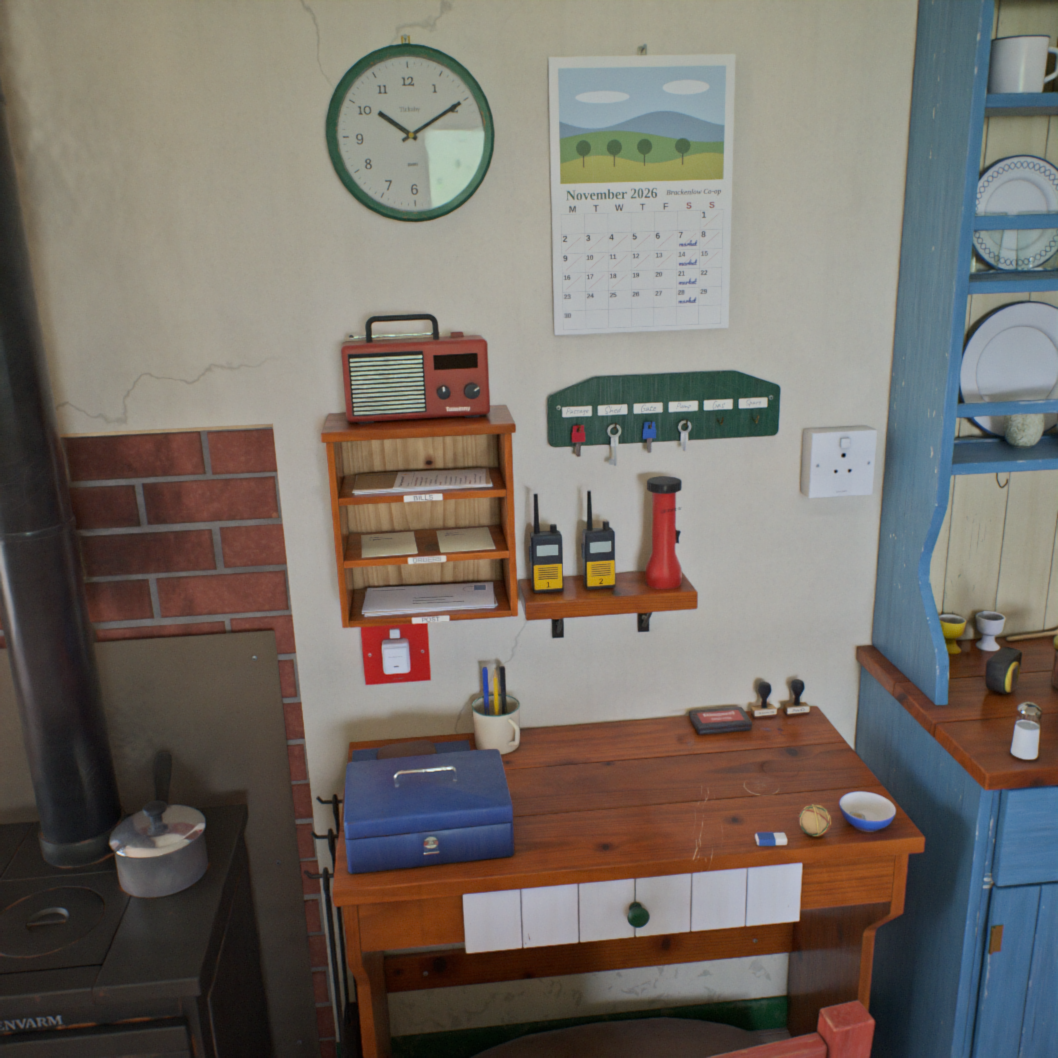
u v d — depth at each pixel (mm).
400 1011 2140
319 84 1619
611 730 1956
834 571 1957
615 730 1956
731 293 1784
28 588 1552
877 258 1793
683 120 1683
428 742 1847
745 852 1580
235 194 1652
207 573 1830
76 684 1623
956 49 1569
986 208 1761
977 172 1566
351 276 1708
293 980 2058
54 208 1630
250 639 1842
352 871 1552
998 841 1609
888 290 1811
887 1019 1991
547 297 1752
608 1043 2049
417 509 1822
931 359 1703
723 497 1890
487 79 1643
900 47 1696
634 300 1758
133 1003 1450
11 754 1856
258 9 1580
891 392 1855
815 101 1706
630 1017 2196
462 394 1669
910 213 1745
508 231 1714
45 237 1641
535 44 1636
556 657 1947
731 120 1691
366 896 1528
